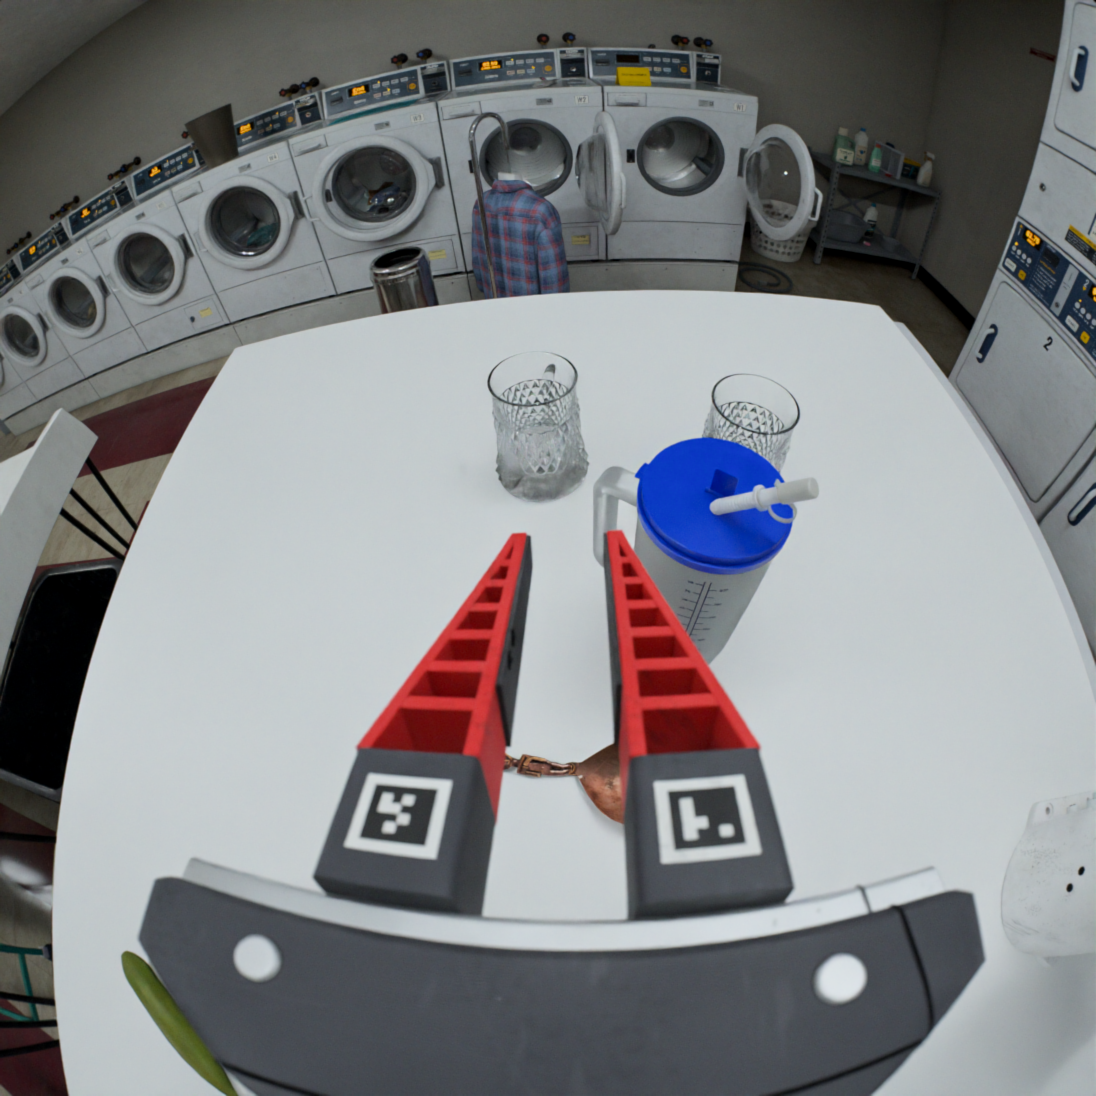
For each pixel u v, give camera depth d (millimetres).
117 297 1990
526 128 1993
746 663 437
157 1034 237
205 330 2395
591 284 2375
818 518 516
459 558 520
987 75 1181
